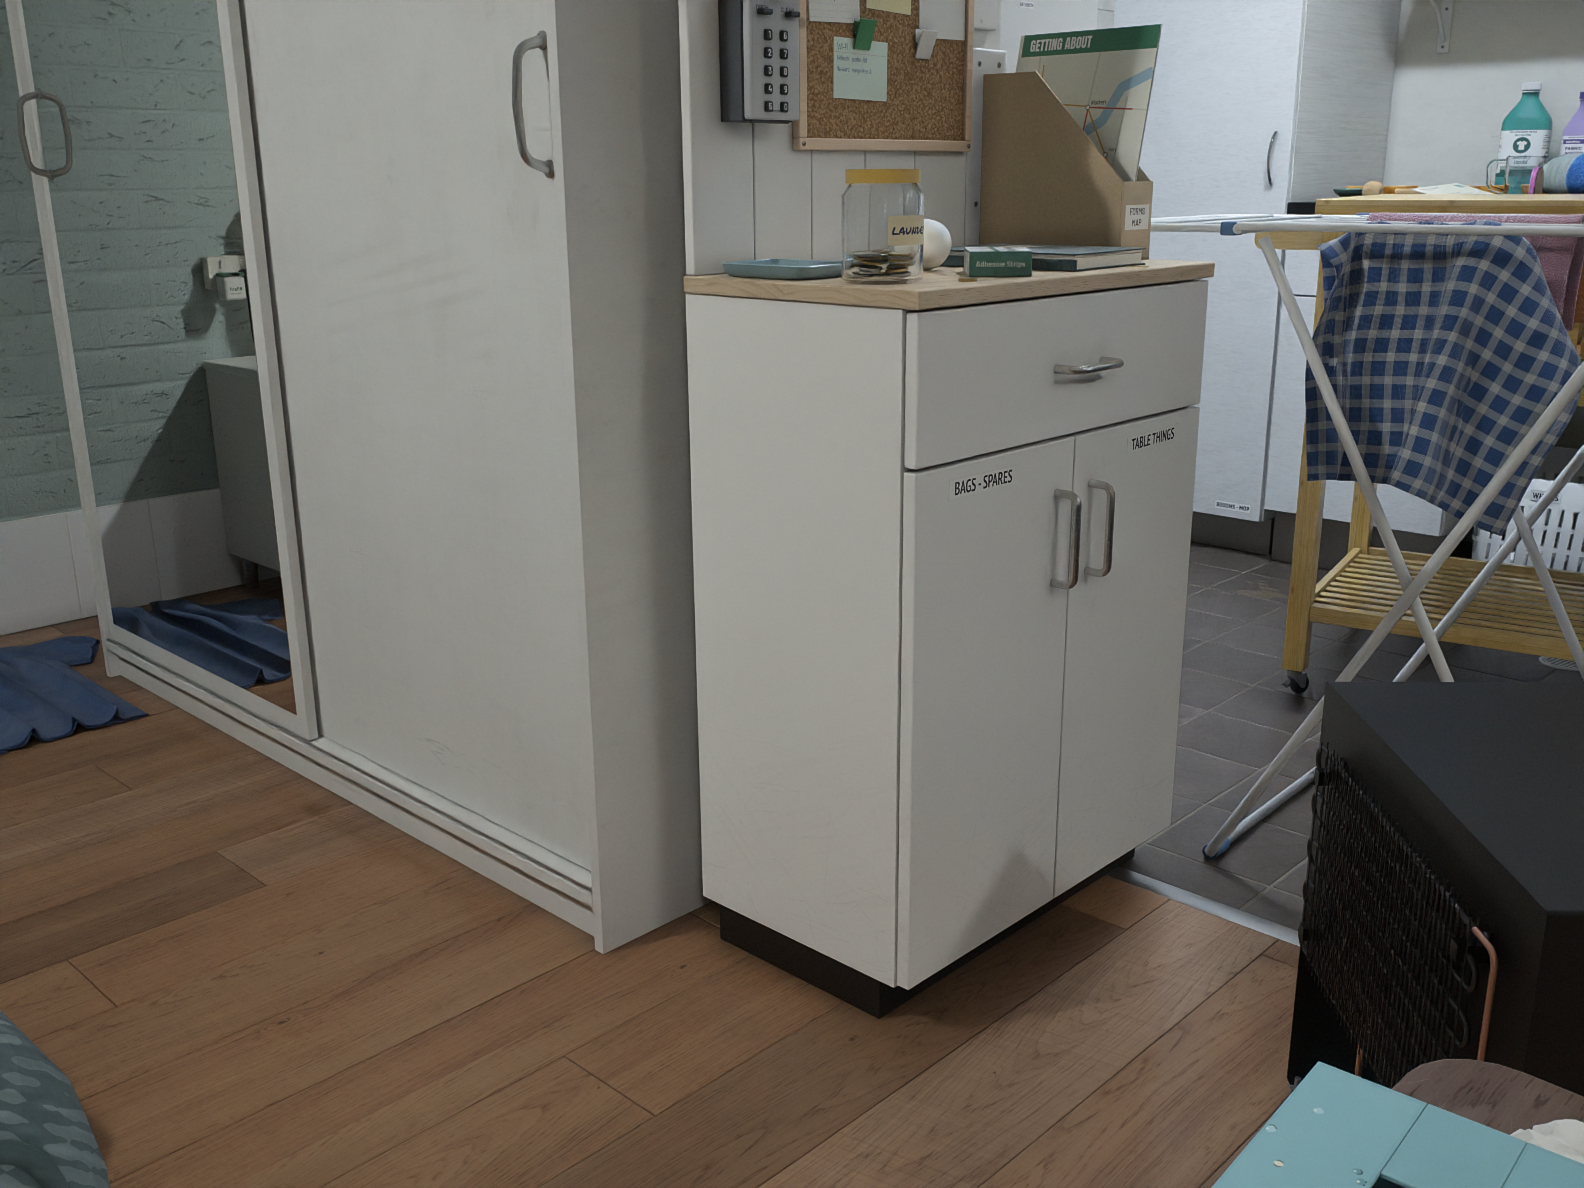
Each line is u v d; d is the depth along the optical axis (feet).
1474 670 9.498
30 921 6.415
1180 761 8.065
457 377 6.186
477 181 5.793
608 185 5.370
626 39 5.305
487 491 6.208
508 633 6.327
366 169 6.341
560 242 5.309
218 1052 5.444
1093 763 6.141
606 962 6.049
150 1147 4.912
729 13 5.229
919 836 5.297
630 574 5.814
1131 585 6.091
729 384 5.412
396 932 6.299
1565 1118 2.122
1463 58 12.001
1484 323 5.799
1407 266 5.951
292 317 7.079
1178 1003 5.720
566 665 6.069
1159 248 12.235
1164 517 6.188
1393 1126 1.687
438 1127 5.005
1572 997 3.290
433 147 5.955
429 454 6.470
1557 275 6.033
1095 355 5.550
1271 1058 5.360
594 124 5.272
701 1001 5.755
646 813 6.136
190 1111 5.100
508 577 6.234
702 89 5.283
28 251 10.100
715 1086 5.218
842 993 5.740
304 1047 5.471
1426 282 5.933
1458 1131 1.678
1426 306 5.953
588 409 5.500
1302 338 6.084
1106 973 5.938
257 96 6.867
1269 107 11.329
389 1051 5.443
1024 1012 5.666
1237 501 12.223
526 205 5.605
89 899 6.607
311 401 7.122
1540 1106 2.150
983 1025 5.580
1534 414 5.766
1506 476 5.624
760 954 6.051
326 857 6.998
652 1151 4.873
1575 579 9.537
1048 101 6.159
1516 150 11.406
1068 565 5.712
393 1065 5.357
